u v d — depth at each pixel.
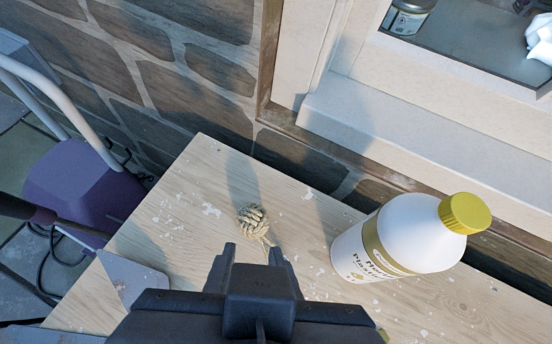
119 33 0.472
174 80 0.509
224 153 0.502
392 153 0.432
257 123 0.497
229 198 0.461
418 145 0.419
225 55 0.394
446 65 0.389
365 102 0.453
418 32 0.551
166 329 0.113
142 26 0.426
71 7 0.479
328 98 0.451
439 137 0.430
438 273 0.428
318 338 0.117
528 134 0.405
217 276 0.191
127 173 0.762
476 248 0.475
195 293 0.146
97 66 0.619
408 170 0.446
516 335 0.395
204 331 0.114
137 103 0.681
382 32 0.405
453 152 0.418
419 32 0.557
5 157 1.259
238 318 0.110
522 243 0.421
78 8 0.474
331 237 0.442
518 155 0.425
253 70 0.391
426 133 0.432
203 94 0.499
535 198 0.390
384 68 0.430
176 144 0.778
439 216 0.221
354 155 0.473
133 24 0.431
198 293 0.146
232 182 0.475
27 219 0.439
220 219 0.442
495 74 0.377
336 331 0.124
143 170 1.282
